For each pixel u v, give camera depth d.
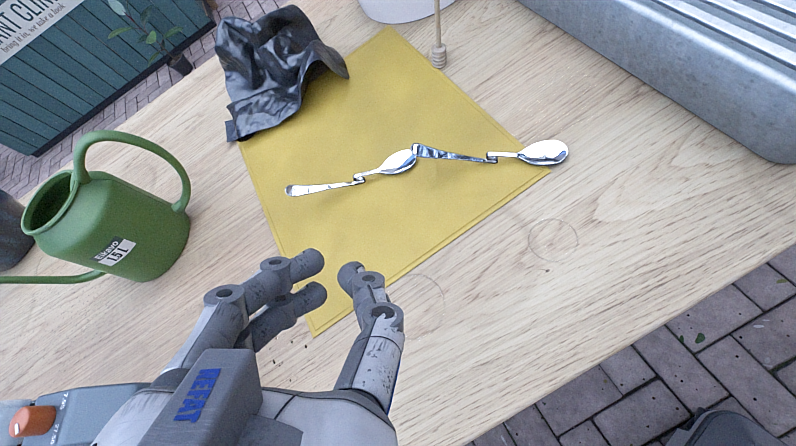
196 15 2.578
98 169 0.705
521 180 0.380
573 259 0.331
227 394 0.083
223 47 0.569
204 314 0.155
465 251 0.371
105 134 0.413
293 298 0.204
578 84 0.407
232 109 0.581
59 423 0.255
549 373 0.300
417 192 0.420
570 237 0.340
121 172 0.670
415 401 0.327
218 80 0.688
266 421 0.093
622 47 0.374
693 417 0.854
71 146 2.715
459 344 0.335
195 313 0.463
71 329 0.533
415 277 0.378
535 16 0.474
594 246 0.330
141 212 0.468
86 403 0.262
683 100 0.346
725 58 0.287
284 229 0.468
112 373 0.469
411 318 0.361
